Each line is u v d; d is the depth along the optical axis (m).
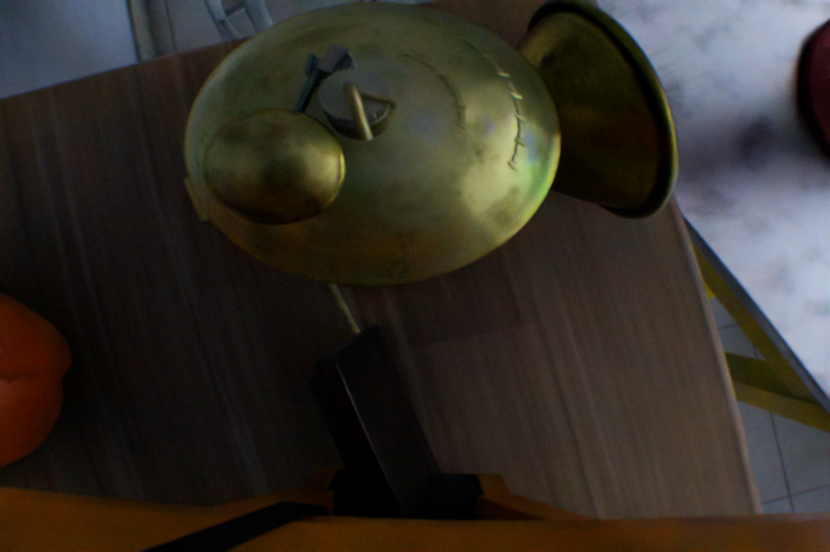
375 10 0.080
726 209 0.363
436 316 0.162
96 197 0.164
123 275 0.163
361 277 0.081
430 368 0.161
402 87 0.074
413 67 0.075
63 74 0.730
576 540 0.062
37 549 0.052
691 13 0.371
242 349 0.162
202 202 0.082
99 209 0.164
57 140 0.166
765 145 0.365
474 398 0.161
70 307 0.163
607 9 0.371
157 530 0.059
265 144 0.065
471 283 0.162
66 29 0.764
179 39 1.093
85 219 0.164
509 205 0.079
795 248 0.361
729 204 0.363
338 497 0.101
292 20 0.082
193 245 0.163
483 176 0.076
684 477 0.159
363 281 0.081
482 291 0.162
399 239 0.076
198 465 0.160
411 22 0.078
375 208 0.075
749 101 0.367
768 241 0.361
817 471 1.036
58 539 0.055
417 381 0.161
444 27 0.079
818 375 0.356
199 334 0.162
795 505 1.032
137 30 1.017
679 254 0.163
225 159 0.066
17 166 0.165
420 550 0.059
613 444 0.160
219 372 0.161
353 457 0.089
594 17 0.090
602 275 0.162
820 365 0.356
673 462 0.159
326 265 0.079
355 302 0.162
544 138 0.080
